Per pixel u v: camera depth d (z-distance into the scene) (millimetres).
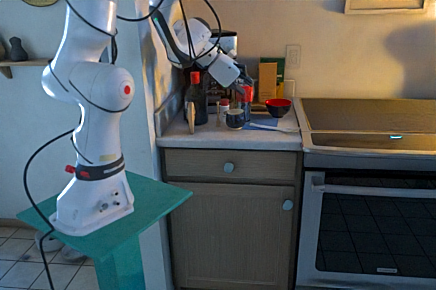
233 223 1567
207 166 1458
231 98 1753
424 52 1757
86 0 770
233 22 1805
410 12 1669
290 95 1902
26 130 2134
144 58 1260
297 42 1808
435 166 1299
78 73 793
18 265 2083
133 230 864
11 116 2108
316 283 1572
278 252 1593
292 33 1793
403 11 1671
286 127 1494
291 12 1754
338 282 1555
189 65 1209
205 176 1481
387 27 1731
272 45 1828
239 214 1544
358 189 1282
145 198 1000
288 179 1442
